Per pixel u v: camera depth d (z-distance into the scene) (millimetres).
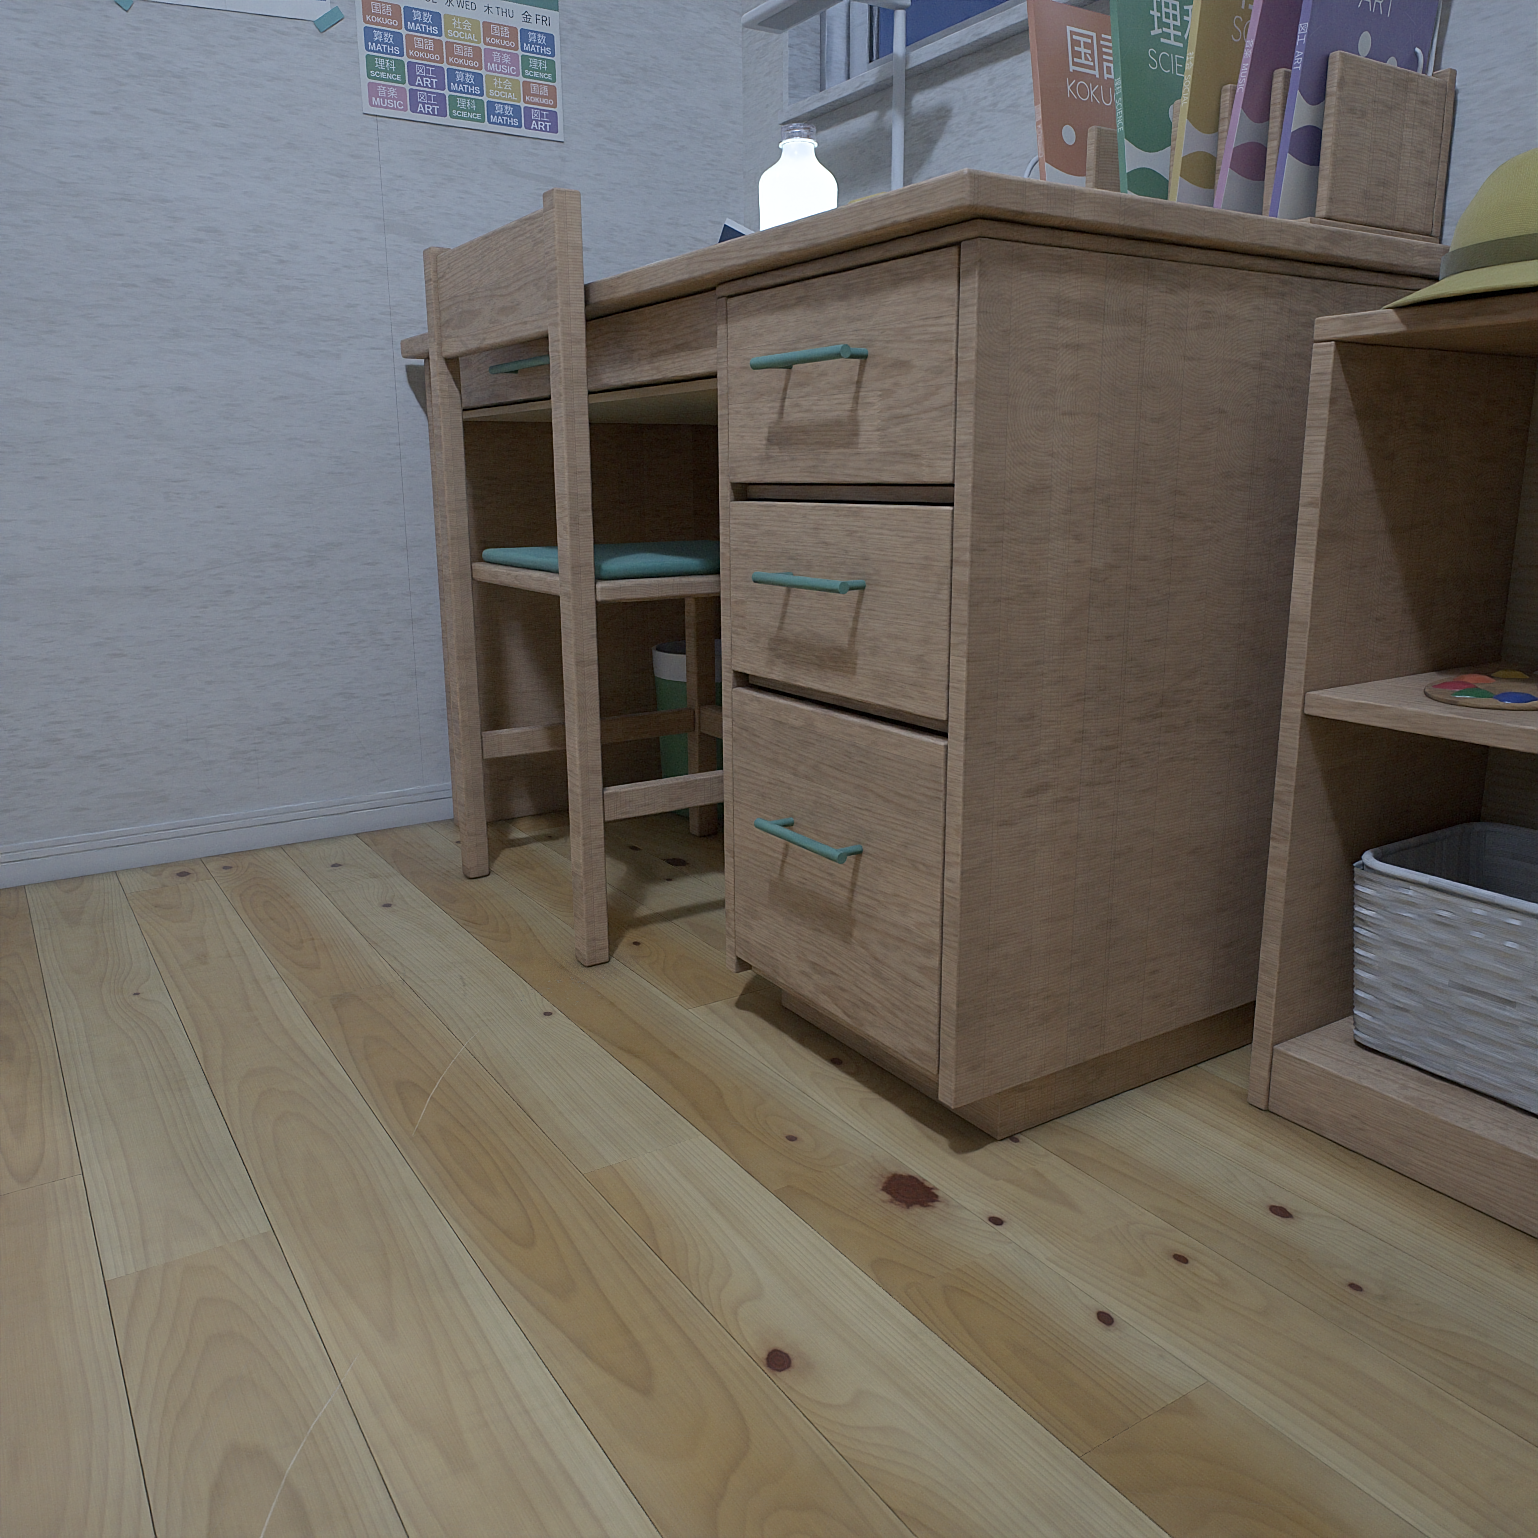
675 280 1115
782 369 1028
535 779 1984
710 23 1977
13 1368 764
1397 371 967
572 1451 695
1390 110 1053
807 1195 940
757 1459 689
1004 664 906
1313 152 1042
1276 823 1011
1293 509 1053
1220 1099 1079
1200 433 974
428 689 1929
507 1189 951
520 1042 1197
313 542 1797
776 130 1963
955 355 856
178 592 1714
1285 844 1007
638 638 2037
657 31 1933
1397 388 971
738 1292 829
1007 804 934
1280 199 1036
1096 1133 1025
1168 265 921
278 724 1818
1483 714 883
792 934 1126
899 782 966
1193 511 986
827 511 1000
